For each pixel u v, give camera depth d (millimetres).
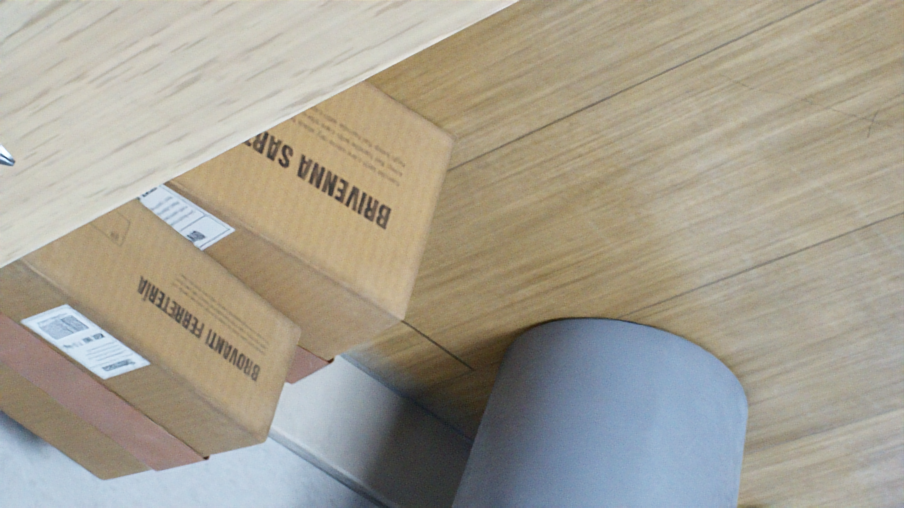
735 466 1791
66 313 1477
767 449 1897
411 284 1587
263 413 1564
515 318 1825
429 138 1638
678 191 1645
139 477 1779
